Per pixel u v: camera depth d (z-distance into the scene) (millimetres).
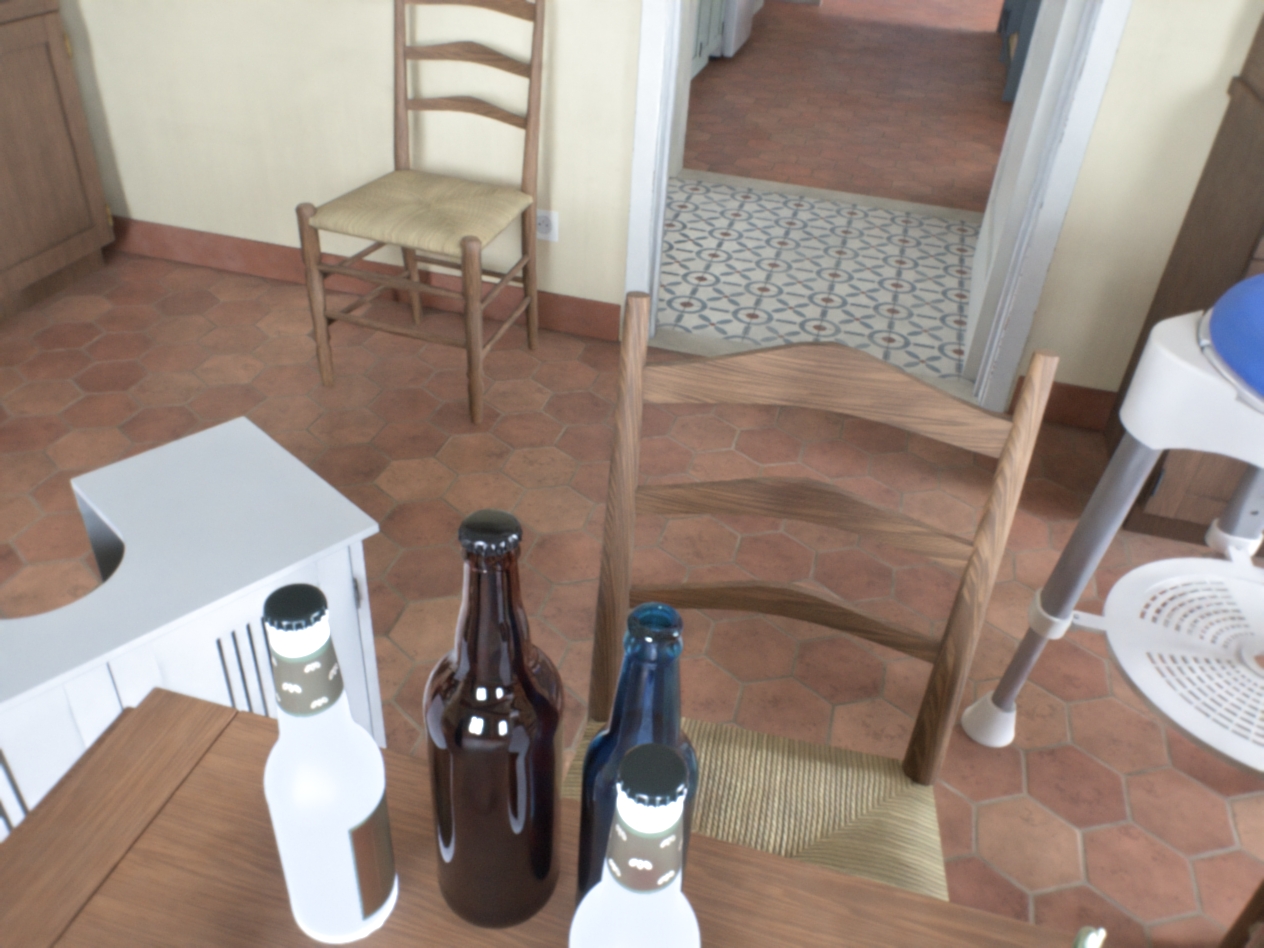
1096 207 2313
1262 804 1649
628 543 1029
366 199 2354
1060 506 2304
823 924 605
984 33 6699
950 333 2998
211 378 2534
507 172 2648
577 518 2159
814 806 1045
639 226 2618
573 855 633
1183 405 1269
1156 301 2352
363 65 2594
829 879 630
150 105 2822
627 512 1011
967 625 991
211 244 3008
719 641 1881
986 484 2359
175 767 668
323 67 2626
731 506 1013
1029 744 1723
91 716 998
